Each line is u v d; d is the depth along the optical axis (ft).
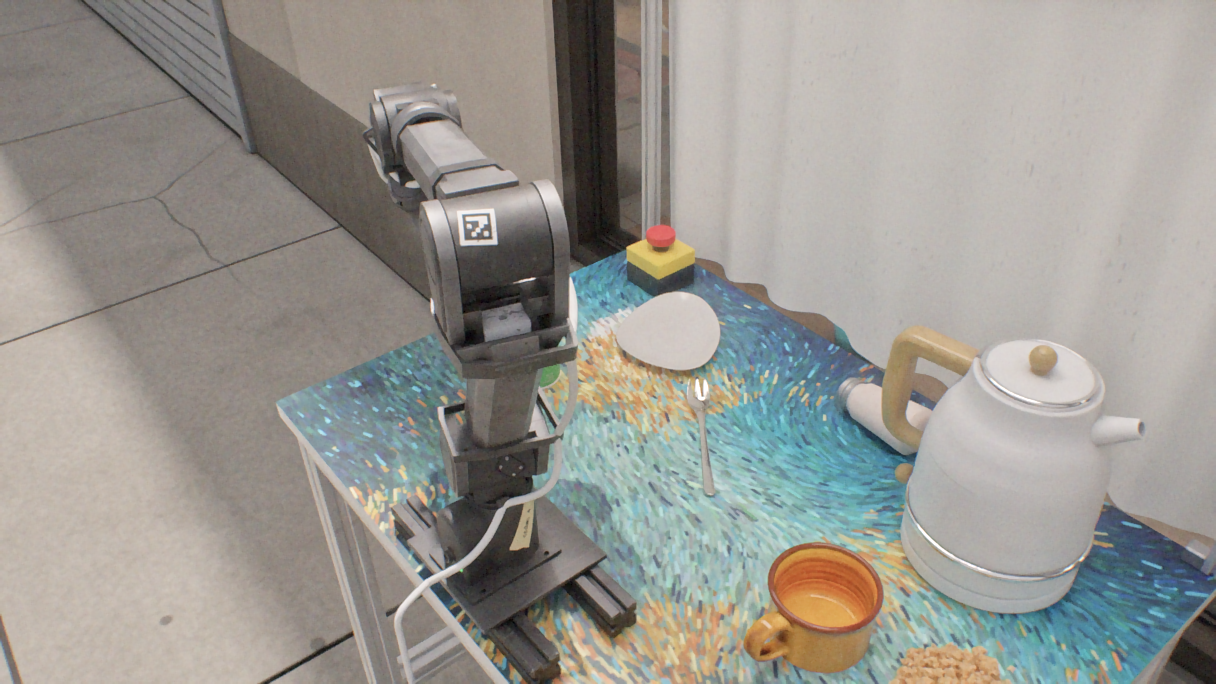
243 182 11.083
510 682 2.749
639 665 2.784
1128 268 2.944
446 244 1.870
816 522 3.217
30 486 7.081
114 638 5.961
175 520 6.769
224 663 5.796
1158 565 3.029
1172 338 2.885
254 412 7.714
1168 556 3.058
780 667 2.767
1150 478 3.111
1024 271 3.234
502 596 2.849
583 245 6.506
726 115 4.118
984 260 3.367
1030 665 2.748
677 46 4.113
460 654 5.064
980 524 2.728
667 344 4.015
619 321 4.197
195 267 9.568
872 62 3.417
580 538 3.027
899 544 3.130
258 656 5.832
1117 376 3.144
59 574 6.389
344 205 9.878
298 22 8.977
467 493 2.705
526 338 2.041
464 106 6.949
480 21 6.307
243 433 7.510
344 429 3.660
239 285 9.273
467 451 2.499
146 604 6.171
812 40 3.563
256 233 10.098
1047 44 2.854
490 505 2.761
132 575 6.370
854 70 3.533
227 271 9.490
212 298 9.098
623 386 3.831
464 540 2.756
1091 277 3.011
